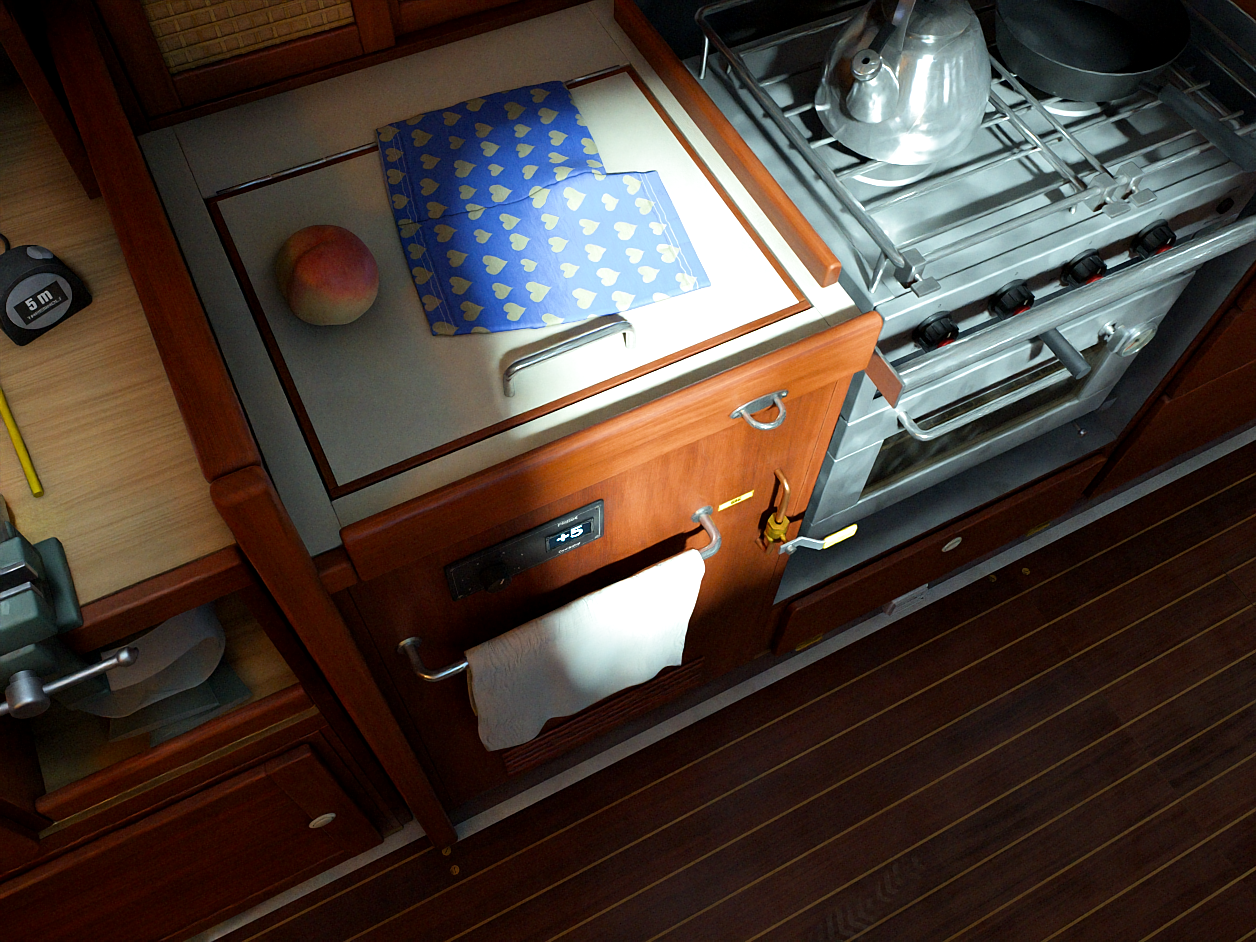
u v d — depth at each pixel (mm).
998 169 1091
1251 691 1699
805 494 1152
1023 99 1147
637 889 1519
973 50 981
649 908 1506
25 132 1022
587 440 807
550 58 1069
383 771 1337
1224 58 1181
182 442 850
